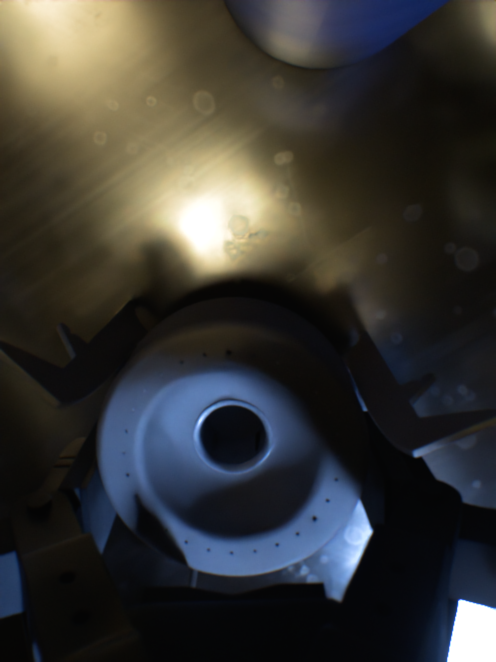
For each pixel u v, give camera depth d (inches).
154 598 3.53
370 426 5.63
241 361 4.83
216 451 5.56
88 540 3.71
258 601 3.44
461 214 6.30
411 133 6.21
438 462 6.73
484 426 3.80
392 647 2.80
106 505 5.35
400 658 2.66
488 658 7.06
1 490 7.12
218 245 6.51
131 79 6.30
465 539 4.13
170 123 6.34
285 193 6.38
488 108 6.12
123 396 4.94
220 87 6.25
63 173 6.49
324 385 4.82
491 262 6.36
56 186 6.52
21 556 3.61
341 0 3.22
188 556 5.13
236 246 6.50
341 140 6.26
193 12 6.16
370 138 6.24
